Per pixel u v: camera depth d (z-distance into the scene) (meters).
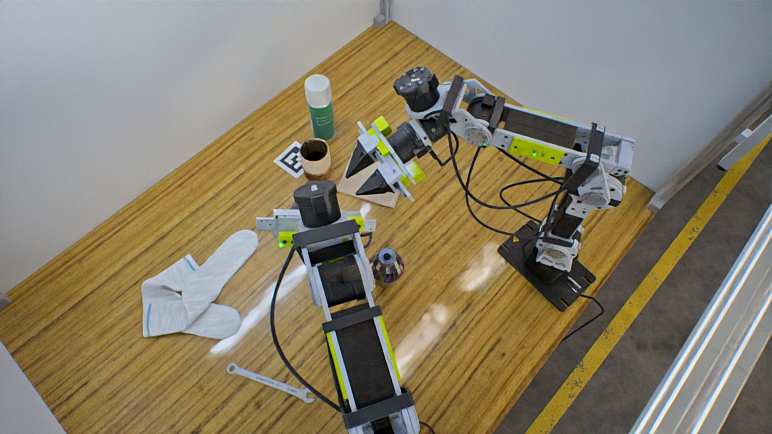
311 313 1.116
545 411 1.745
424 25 1.487
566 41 1.171
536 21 1.193
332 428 1.003
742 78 0.947
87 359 1.058
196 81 1.159
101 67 0.955
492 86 1.452
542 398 1.767
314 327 1.101
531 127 0.798
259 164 1.305
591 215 1.251
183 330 1.084
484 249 1.200
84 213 1.152
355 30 1.514
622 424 1.731
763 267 0.332
